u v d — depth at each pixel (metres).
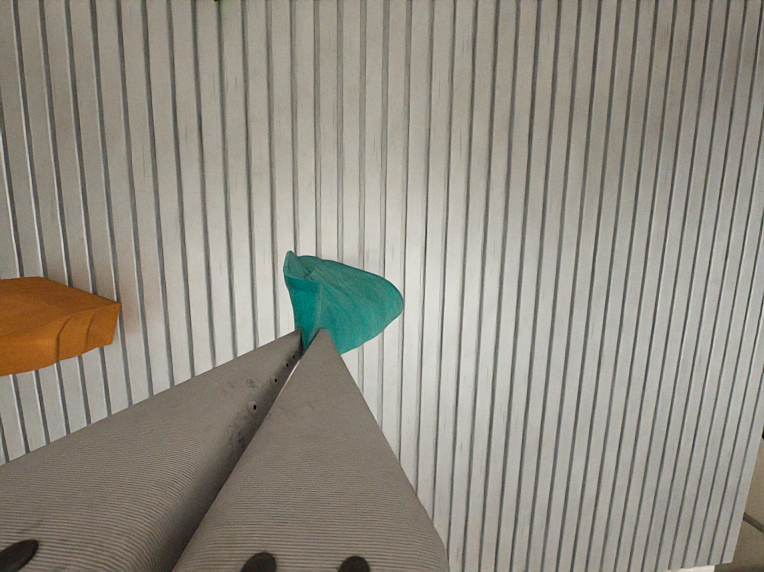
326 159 0.444
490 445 0.539
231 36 0.410
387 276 0.477
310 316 0.108
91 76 0.400
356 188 0.454
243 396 0.068
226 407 0.063
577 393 0.550
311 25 0.418
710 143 0.504
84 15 0.389
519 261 0.507
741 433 0.590
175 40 0.404
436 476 0.535
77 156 0.413
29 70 0.392
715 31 0.473
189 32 0.404
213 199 0.437
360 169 0.462
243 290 0.459
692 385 0.562
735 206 0.521
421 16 0.429
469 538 0.560
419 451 0.525
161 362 0.462
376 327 0.207
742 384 0.573
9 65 0.388
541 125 0.467
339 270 0.235
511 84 0.466
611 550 0.598
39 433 0.458
